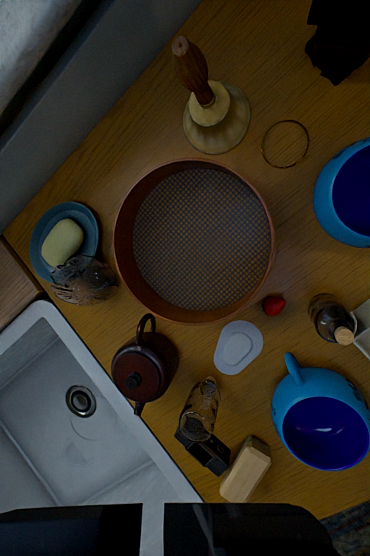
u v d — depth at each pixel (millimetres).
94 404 761
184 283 410
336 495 402
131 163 403
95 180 420
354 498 397
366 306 344
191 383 431
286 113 347
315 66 333
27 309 484
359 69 324
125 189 411
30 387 807
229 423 425
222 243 389
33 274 471
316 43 245
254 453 387
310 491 410
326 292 366
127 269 391
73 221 417
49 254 424
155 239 411
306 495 413
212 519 73
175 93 375
